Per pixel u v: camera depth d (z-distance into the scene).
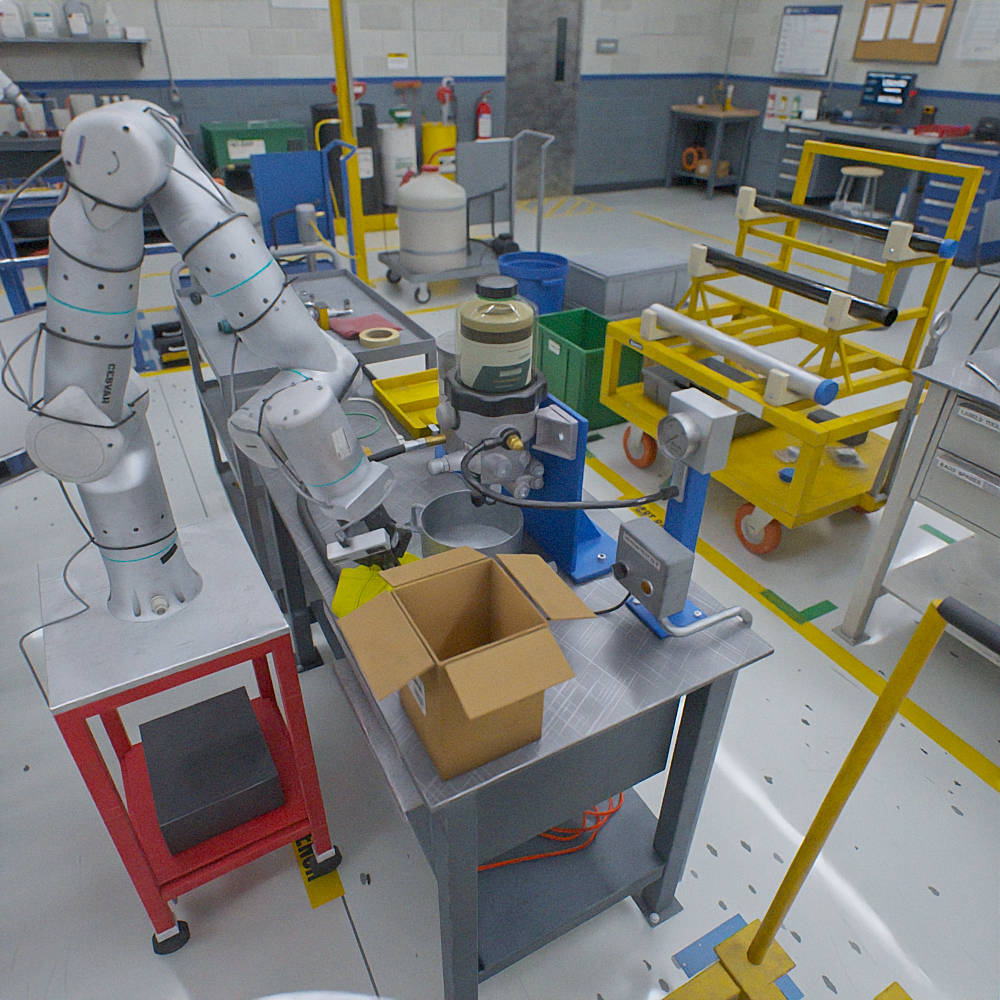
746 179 8.480
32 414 3.107
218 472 2.721
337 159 6.461
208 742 1.560
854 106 7.115
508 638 0.859
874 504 2.466
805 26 7.331
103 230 0.874
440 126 7.131
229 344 2.081
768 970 1.366
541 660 0.846
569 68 7.720
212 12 6.017
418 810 1.175
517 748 0.980
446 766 0.922
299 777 1.469
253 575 1.353
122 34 5.809
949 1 6.133
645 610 1.211
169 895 1.410
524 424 1.147
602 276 3.747
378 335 2.140
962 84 6.226
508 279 1.082
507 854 1.482
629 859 1.477
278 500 1.491
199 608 1.275
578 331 3.782
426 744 0.967
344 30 4.482
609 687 1.079
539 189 5.015
